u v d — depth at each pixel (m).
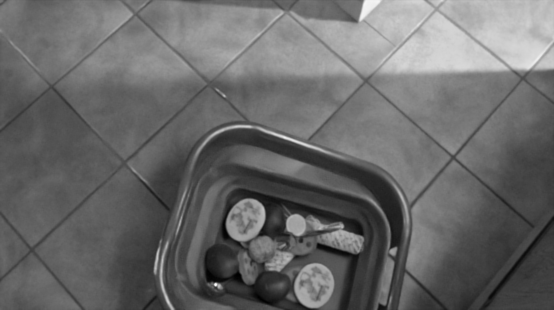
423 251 1.360
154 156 1.437
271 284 1.264
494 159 1.430
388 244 1.200
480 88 1.491
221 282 1.337
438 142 1.445
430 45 1.531
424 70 1.508
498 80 1.498
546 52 1.524
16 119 1.471
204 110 1.476
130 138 1.453
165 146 1.445
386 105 1.477
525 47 1.527
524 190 1.405
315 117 1.468
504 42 1.532
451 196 1.401
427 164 1.427
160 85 1.498
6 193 1.410
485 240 1.367
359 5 1.486
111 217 1.389
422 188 1.408
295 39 1.539
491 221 1.381
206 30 1.548
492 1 1.572
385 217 1.218
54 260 1.358
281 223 1.305
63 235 1.376
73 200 1.403
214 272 1.245
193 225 1.252
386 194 1.241
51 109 1.479
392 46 1.530
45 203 1.401
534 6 1.566
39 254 1.363
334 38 1.539
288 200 1.338
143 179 1.419
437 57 1.520
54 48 1.534
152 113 1.474
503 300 1.041
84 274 1.347
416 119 1.465
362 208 1.283
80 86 1.499
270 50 1.529
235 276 1.269
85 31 1.550
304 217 1.383
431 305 1.321
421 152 1.437
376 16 1.559
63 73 1.511
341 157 1.198
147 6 1.573
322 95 1.487
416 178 1.416
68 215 1.393
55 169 1.429
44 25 1.556
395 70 1.508
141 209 1.395
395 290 1.157
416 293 1.330
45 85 1.500
